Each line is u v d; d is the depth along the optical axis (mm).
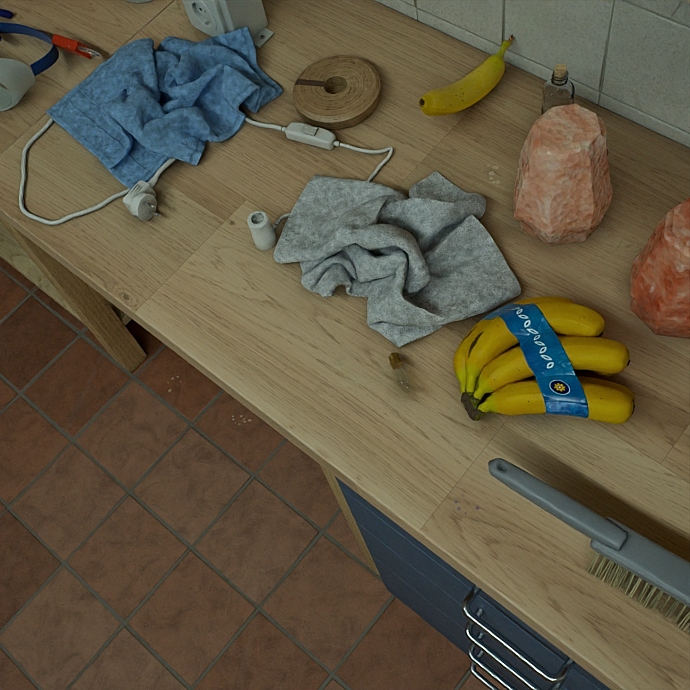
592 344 902
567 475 929
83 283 1825
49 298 2276
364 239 1008
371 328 1040
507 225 1088
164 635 1819
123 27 1370
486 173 1130
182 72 1229
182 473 1985
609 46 1069
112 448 2043
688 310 928
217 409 2049
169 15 1367
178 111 1192
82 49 1311
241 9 1258
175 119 1195
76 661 1822
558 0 1069
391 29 1279
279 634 1785
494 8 1156
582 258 1050
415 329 1028
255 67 1275
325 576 1826
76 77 1333
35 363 2188
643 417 946
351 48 1273
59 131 1285
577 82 1157
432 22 1265
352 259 1073
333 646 1757
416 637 1740
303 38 1298
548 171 972
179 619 1830
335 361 1036
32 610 1888
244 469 1968
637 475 917
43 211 1217
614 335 996
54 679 1811
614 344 901
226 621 1813
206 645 1796
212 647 1792
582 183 973
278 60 1284
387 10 1298
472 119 1176
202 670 1774
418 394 999
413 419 986
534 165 978
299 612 1799
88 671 1808
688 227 875
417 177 1145
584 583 874
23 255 2132
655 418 943
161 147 1194
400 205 1064
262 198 1168
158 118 1190
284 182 1175
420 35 1264
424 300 1040
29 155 1271
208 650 1791
